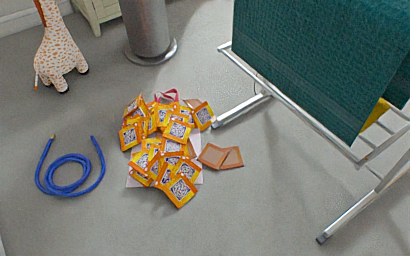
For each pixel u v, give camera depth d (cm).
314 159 141.8
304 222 124.1
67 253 119.2
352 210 121.4
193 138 149.7
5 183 138.5
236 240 120.5
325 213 126.2
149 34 171.5
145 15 162.4
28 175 140.7
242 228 123.3
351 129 75.2
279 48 82.9
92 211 129.4
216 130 153.5
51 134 154.7
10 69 185.3
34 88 160.4
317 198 130.2
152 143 140.1
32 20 208.6
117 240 121.7
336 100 74.8
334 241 119.3
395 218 124.1
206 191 133.4
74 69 183.9
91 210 129.6
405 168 132.0
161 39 178.1
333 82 72.9
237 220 125.3
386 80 61.3
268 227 123.3
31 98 170.2
